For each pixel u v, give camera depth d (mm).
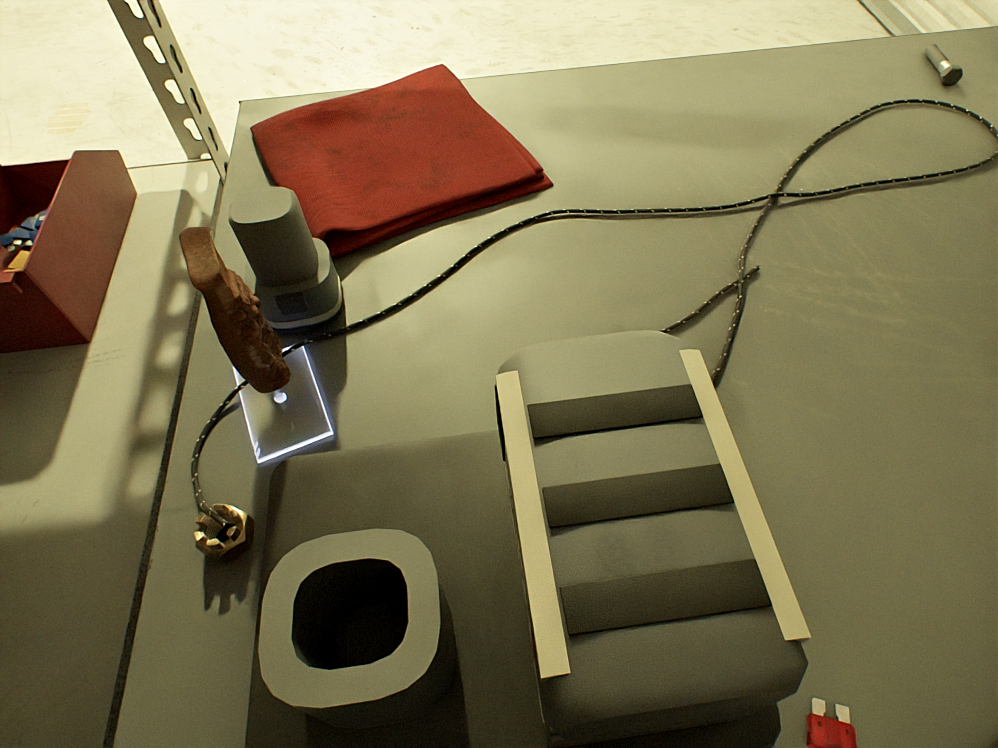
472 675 251
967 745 262
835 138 499
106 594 379
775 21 2368
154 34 493
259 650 207
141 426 446
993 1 1887
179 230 564
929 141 493
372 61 2282
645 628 182
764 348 382
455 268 428
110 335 495
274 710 246
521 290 415
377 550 225
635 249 434
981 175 468
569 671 178
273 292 367
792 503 325
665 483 207
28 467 430
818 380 368
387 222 442
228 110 2126
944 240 431
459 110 518
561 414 223
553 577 193
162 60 2326
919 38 581
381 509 293
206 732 272
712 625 182
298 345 385
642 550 195
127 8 509
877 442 343
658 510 201
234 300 287
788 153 489
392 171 480
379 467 305
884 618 291
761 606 184
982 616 290
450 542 283
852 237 435
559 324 397
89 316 494
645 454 214
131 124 2095
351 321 403
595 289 413
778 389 365
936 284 408
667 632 181
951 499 323
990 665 279
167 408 454
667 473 209
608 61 2239
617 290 412
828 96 532
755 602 184
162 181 604
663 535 197
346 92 555
